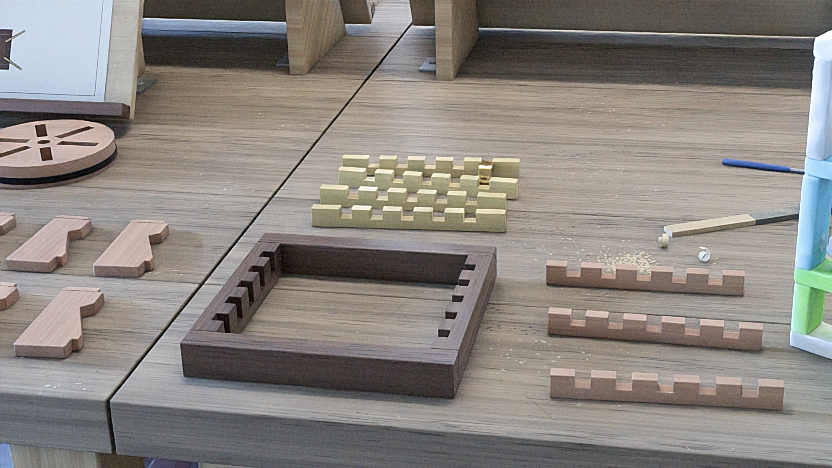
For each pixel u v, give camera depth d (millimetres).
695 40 1360
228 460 726
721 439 676
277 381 737
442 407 712
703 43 1349
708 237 907
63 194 1011
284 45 1382
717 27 1340
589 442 677
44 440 747
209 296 843
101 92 1140
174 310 826
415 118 1155
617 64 1289
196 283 862
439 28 1235
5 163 1025
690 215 943
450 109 1175
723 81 1230
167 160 1073
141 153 1090
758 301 817
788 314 800
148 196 1002
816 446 668
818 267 741
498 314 810
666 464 671
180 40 1410
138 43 1142
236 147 1098
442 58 1246
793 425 687
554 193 987
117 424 732
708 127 1114
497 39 1382
